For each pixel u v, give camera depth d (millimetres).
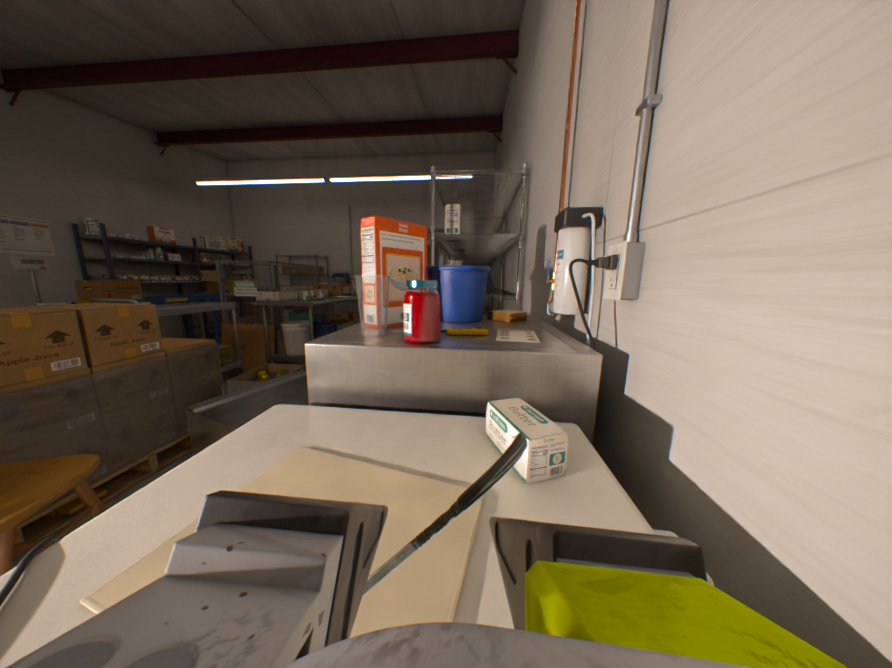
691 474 410
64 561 260
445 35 2547
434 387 595
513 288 2306
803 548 273
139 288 3601
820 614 260
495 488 354
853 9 251
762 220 321
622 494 348
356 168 5535
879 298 228
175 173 4854
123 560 261
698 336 405
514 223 2372
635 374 556
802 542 274
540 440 355
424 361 588
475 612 222
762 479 312
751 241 333
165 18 2361
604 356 688
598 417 710
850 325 244
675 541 51
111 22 2417
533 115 1695
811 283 273
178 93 3433
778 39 312
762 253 320
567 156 938
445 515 91
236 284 3377
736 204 353
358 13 2303
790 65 299
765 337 313
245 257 6116
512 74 2894
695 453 404
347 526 50
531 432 370
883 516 222
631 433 564
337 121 4139
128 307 1495
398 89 3317
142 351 1565
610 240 677
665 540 51
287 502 51
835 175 258
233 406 1774
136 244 4308
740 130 352
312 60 2712
